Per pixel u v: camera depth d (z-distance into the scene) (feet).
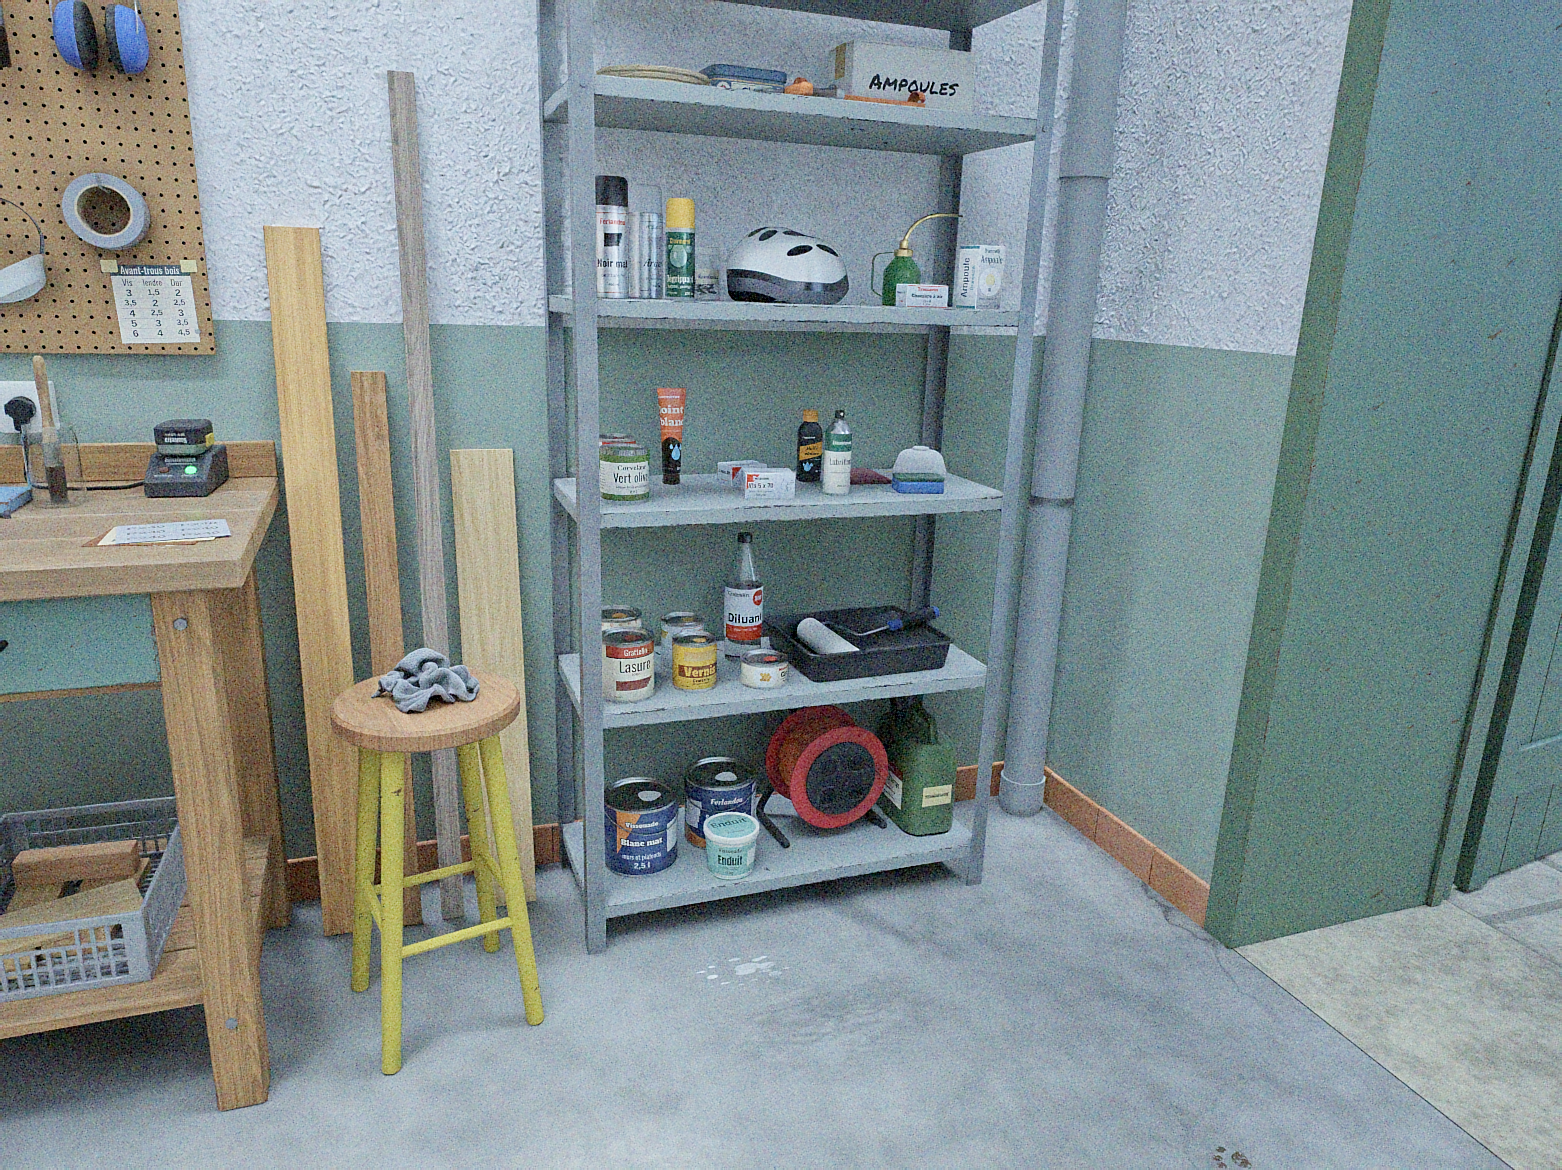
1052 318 7.816
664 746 7.970
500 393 6.881
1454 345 6.345
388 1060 5.702
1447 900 7.804
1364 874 7.376
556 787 7.755
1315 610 6.533
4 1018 5.052
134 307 5.986
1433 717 7.185
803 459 7.205
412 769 7.346
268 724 6.612
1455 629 7.024
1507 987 6.795
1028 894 7.667
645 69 5.662
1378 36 5.617
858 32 7.057
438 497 6.633
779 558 7.884
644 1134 5.386
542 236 6.663
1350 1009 6.530
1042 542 8.195
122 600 4.634
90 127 5.700
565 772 7.684
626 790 7.277
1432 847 7.558
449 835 7.031
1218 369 6.894
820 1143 5.367
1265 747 6.701
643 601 7.604
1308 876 7.176
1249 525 6.731
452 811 7.010
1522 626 7.339
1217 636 7.057
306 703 6.621
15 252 5.733
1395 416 6.333
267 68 5.976
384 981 5.635
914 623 7.645
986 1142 5.409
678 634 6.937
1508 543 6.964
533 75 6.452
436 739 5.351
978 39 7.353
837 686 7.001
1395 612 6.783
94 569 4.445
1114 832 8.178
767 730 8.241
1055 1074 5.899
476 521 6.937
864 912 7.375
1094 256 7.629
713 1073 5.819
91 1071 5.681
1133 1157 5.346
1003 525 7.027
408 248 6.325
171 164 5.869
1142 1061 6.023
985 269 6.657
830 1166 5.228
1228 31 6.630
